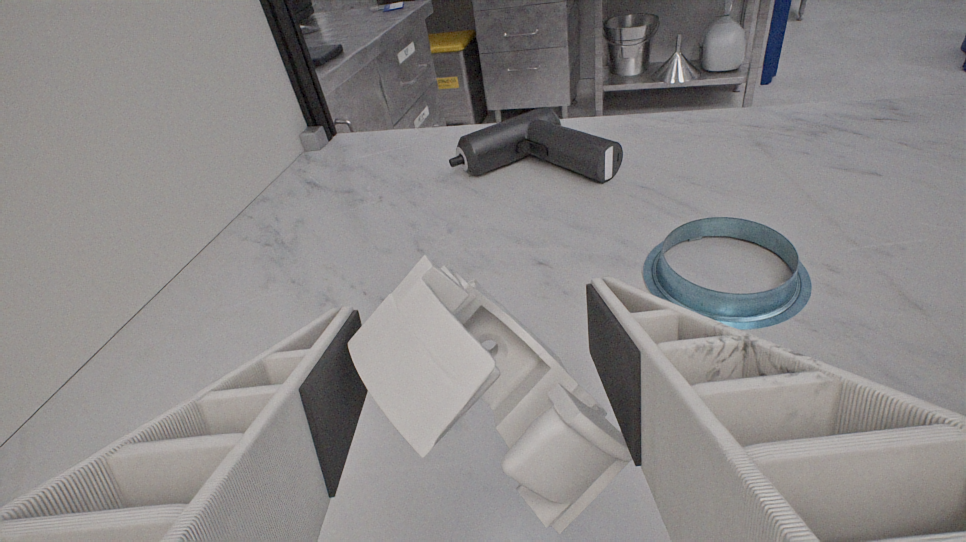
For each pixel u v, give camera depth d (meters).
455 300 0.086
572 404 0.074
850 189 0.485
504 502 0.298
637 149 0.613
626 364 0.070
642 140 0.630
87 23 0.452
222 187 0.613
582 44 3.004
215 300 0.502
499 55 2.608
